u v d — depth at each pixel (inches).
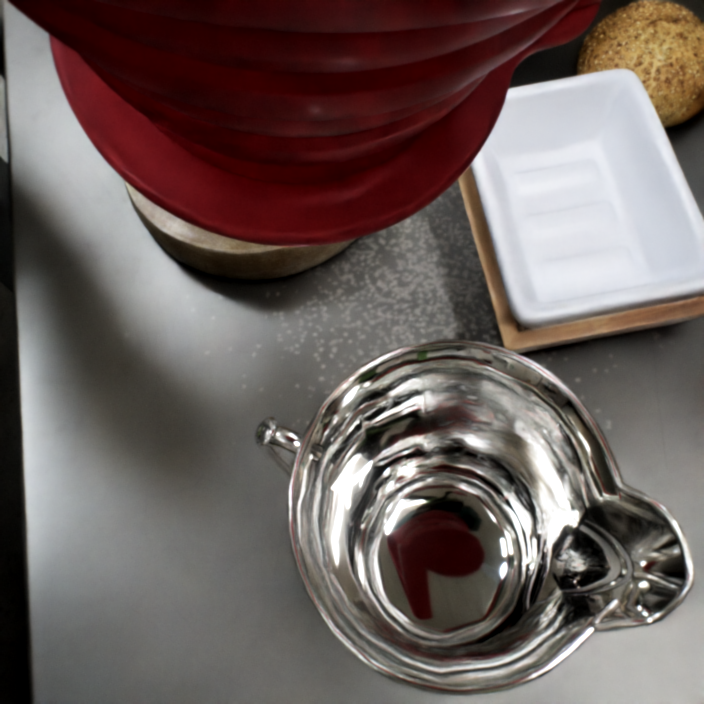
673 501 11.10
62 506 11.68
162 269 13.57
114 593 11.03
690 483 11.20
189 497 11.61
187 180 3.32
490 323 12.64
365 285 13.13
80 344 12.97
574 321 10.94
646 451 11.47
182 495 11.63
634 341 12.31
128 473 11.85
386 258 13.36
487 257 11.54
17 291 13.56
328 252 12.98
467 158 3.52
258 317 12.98
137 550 11.29
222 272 12.92
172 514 11.51
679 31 13.49
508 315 11.06
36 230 14.16
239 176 3.35
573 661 10.22
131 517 11.53
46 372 12.77
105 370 12.71
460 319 12.71
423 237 13.51
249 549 11.19
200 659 10.54
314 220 3.36
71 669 10.59
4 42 16.60
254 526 11.34
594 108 12.68
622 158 12.48
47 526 11.55
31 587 11.15
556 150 13.05
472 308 12.79
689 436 11.53
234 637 10.64
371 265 13.31
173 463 11.88
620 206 12.45
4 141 37.85
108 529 11.47
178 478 11.76
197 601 10.90
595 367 12.15
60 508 11.67
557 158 13.02
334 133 2.50
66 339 13.04
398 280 13.14
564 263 11.94
